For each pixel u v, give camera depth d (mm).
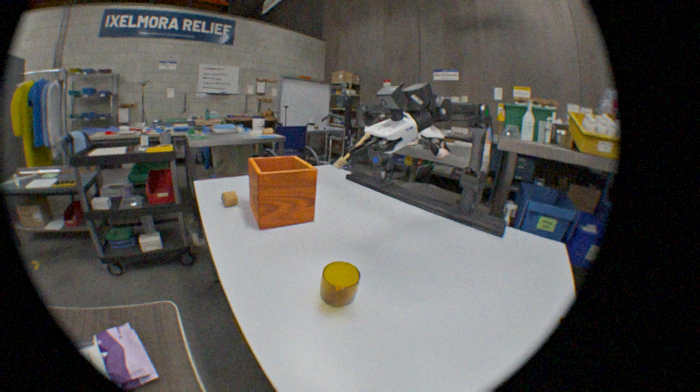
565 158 512
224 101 4166
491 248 435
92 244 929
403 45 3743
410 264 448
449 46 2965
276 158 793
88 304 460
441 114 460
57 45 1645
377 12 4135
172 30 3183
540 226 620
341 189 1012
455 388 97
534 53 1727
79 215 944
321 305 335
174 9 3098
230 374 457
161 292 821
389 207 808
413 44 3557
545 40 1509
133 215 860
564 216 483
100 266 779
